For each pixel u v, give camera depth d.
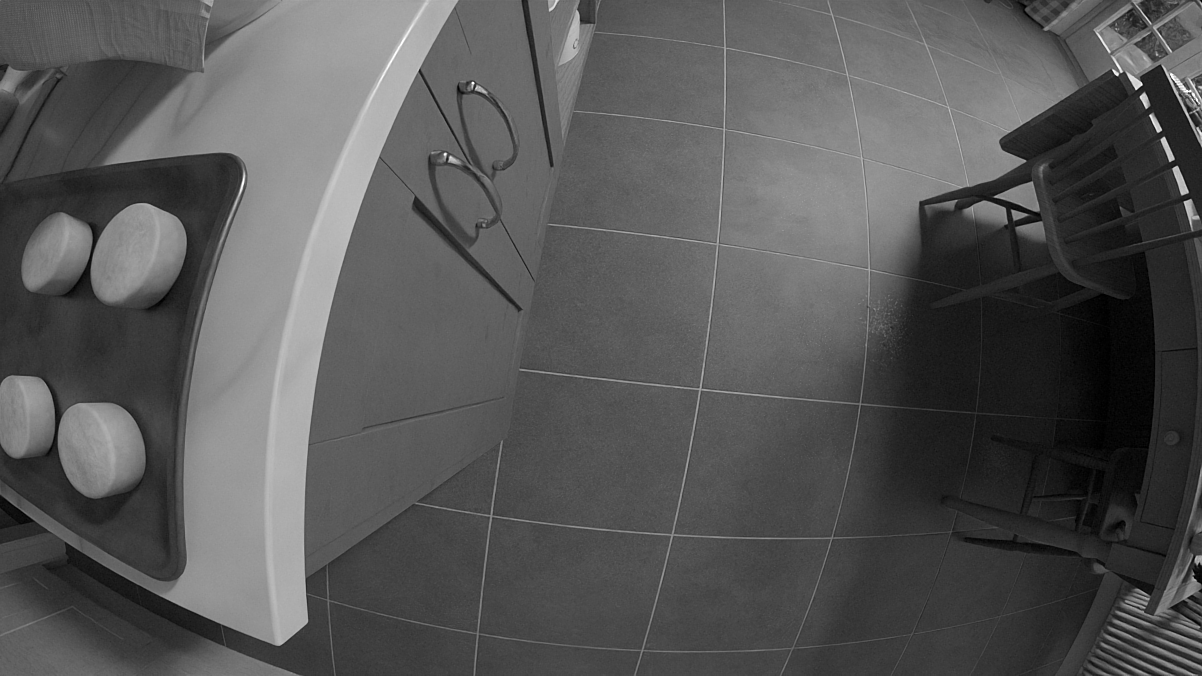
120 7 0.083
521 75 0.518
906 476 1.042
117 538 0.138
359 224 0.241
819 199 1.132
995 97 1.209
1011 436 1.052
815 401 1.067
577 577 1.013
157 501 0.147
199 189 0.164
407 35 0.178
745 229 1.119
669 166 1.139
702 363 1.077
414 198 0.313
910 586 0.999
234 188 0.151
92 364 0.154
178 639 0.883
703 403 1.066
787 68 1.191
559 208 1.122
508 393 0.869
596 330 1.086
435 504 1.033
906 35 1.237
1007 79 1.228
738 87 1.177
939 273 1.110
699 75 1.181
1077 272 0.652
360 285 0.258
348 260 0.238
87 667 0.518
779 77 1.185
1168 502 0.369
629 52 1.191
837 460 1.048
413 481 0.397
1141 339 0.897
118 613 0.854
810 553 1.018
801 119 1.165
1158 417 0.442
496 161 0.477
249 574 0.145
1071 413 1.059
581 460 1.049
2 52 0.061
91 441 0.126
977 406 1.065
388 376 0.337
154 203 0.164
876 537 1.022
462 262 0.476
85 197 0.166
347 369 0.258
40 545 0.848
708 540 1.025
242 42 0.179
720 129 1.156
